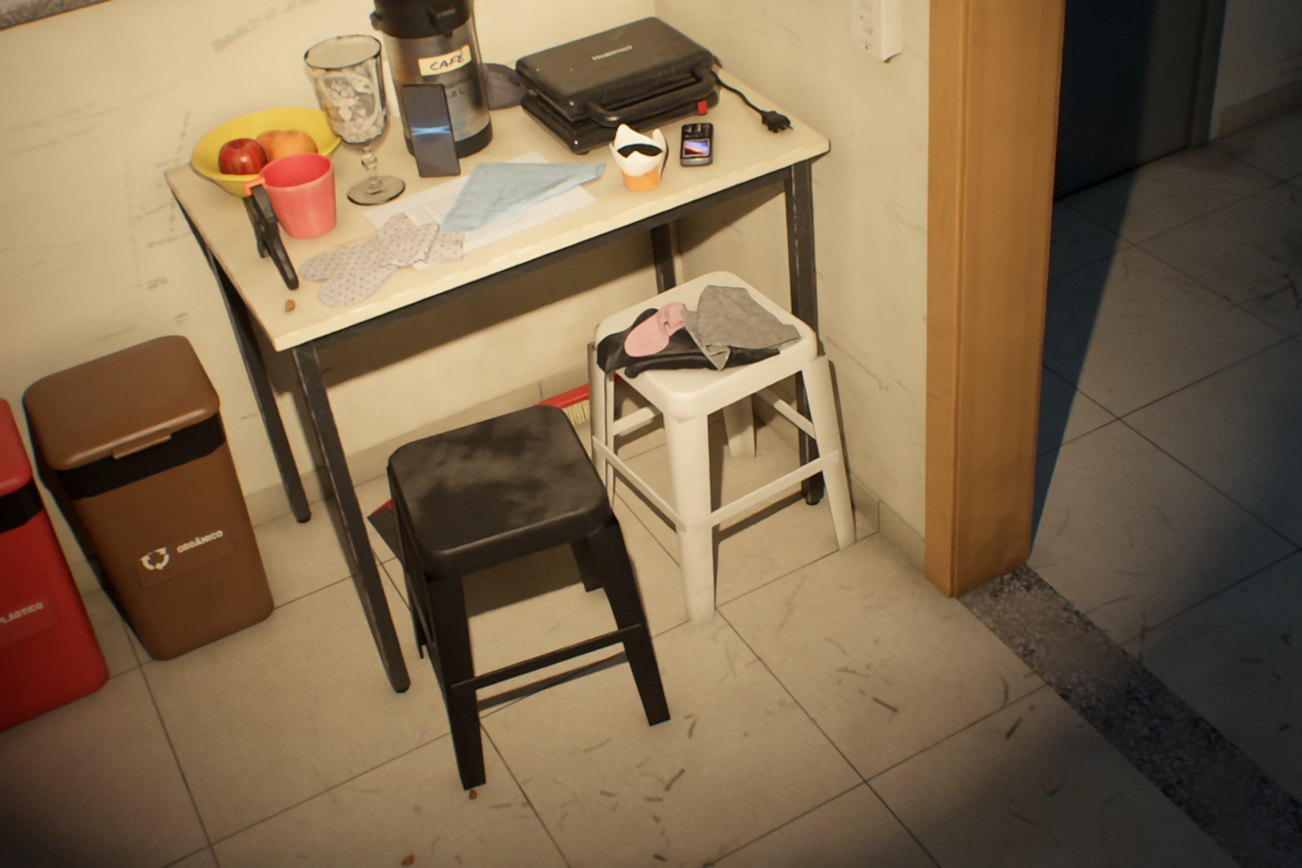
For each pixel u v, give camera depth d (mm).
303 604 2770
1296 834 2196
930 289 2302
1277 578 2593
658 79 2392
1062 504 2788
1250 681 2424
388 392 2958
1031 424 2484
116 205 2509
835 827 2280
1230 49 3641
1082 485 2823
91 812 2437
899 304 2425
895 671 2510
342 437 2958
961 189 2144
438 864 2296
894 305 2440
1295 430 2888
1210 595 2577
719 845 2275
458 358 2998
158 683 2648
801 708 2467
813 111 2439
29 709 2592
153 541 2533
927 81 2128
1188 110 3681
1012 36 2039
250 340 2689
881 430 2640
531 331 3052
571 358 3136
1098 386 3049
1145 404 2990
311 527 2937
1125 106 3566
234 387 2787
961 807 2287
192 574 2609
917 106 2173
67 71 2364
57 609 2511
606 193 2315
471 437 2368
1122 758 2330
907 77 2168
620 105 2396
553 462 2301
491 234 2250
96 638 2652
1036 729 2389
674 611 2667
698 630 2625
